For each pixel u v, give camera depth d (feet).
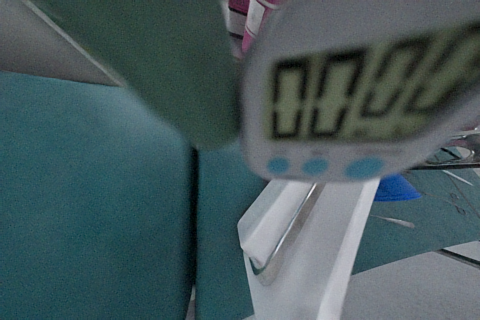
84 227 0.622
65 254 0.586
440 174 1.456
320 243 0.362
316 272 0.314
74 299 0.558
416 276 1.326
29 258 0.565
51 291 0.553
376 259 0.953
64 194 0.641
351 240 0.317
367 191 0.380
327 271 0.297
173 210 0.727
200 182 0.824
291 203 0.524
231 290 0.683
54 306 0.545
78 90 0.801
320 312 0.259
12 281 0.544
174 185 0.767
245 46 2.665
